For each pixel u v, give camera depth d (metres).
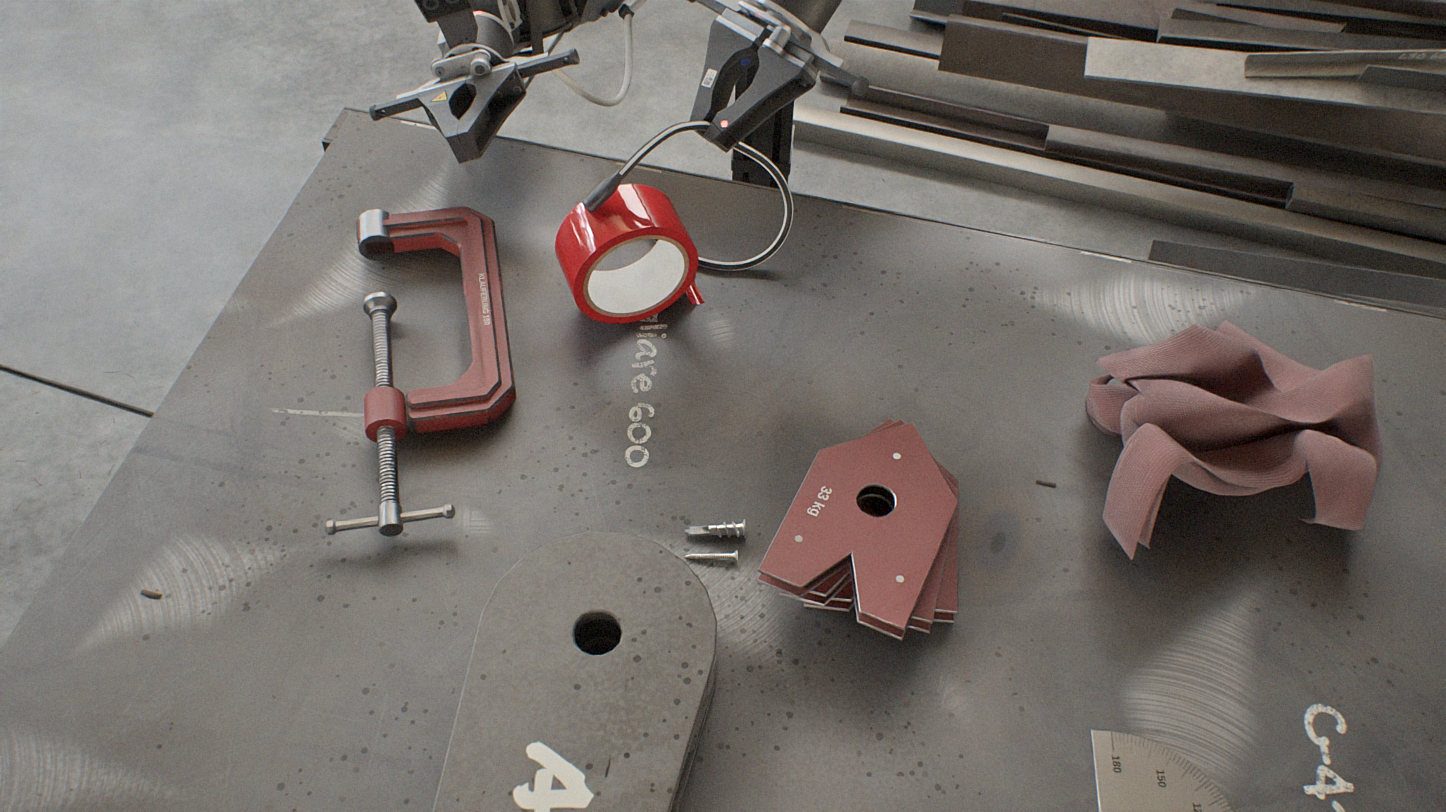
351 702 0.840
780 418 0.979
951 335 1.029
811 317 1.039
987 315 1.042
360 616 0.877
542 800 0.755
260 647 0.863
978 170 2.515
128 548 0.907
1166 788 0.809
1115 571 0.903
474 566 0.901
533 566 0.848
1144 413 0.896
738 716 0.837
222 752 0.820
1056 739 0.829
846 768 0.817
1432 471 0.955
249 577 0.894
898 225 1.101
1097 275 1.069
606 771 0.766
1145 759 0.820
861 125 2.553
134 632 0.869
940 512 0.873
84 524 0.919
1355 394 0.925
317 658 0.859
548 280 1.061
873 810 0.801
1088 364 1.013
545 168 1.139
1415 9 2.388
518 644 0.815
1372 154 2.472
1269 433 0.950
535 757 0.771
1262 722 0.837
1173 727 0.835
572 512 0.928
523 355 1.013
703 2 1.011
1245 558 0.910
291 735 0.827
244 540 0.912
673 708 0.790
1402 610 0.886
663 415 0.980
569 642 0.816
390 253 1.066
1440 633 0.876
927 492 0.883
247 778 0.810
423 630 0.872
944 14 2.826
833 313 1.042
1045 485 0.945
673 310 1.042
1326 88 2.308
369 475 0.945
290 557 0.904
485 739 0.778
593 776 0.764
